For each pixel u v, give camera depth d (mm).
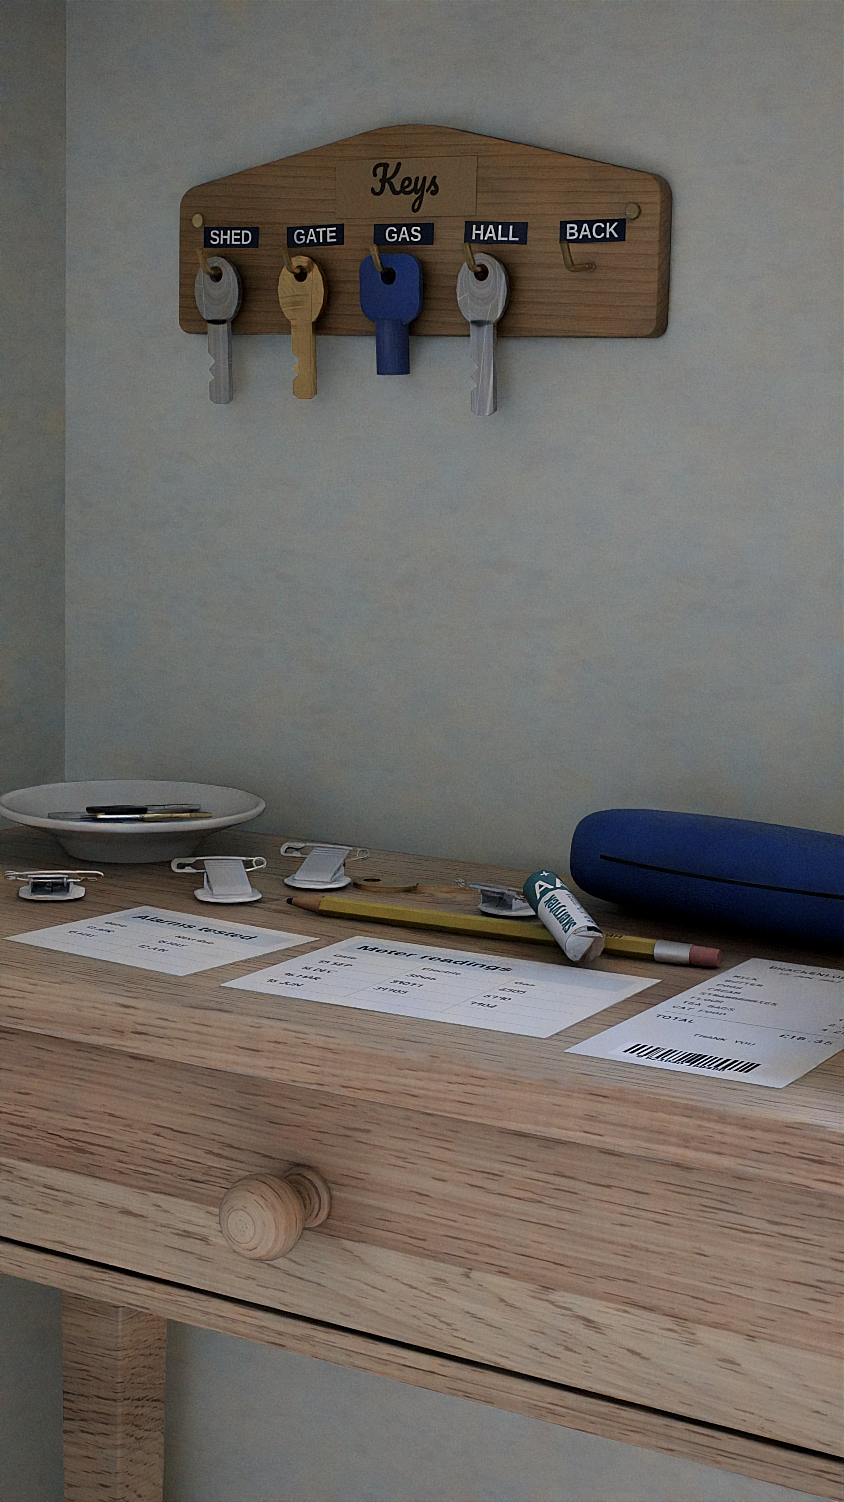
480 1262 753
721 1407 714
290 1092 785
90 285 1123
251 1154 796
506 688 1030
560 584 1010
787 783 966
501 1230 748
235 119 1070
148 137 1096
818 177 931
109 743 1148
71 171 1122
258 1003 777
